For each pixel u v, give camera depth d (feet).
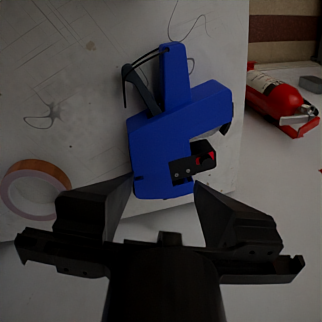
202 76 0.880
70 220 0.382
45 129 0.863
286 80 3.179
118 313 0.234
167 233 0.328
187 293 0.246
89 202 0.362
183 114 0.807
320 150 1.674
